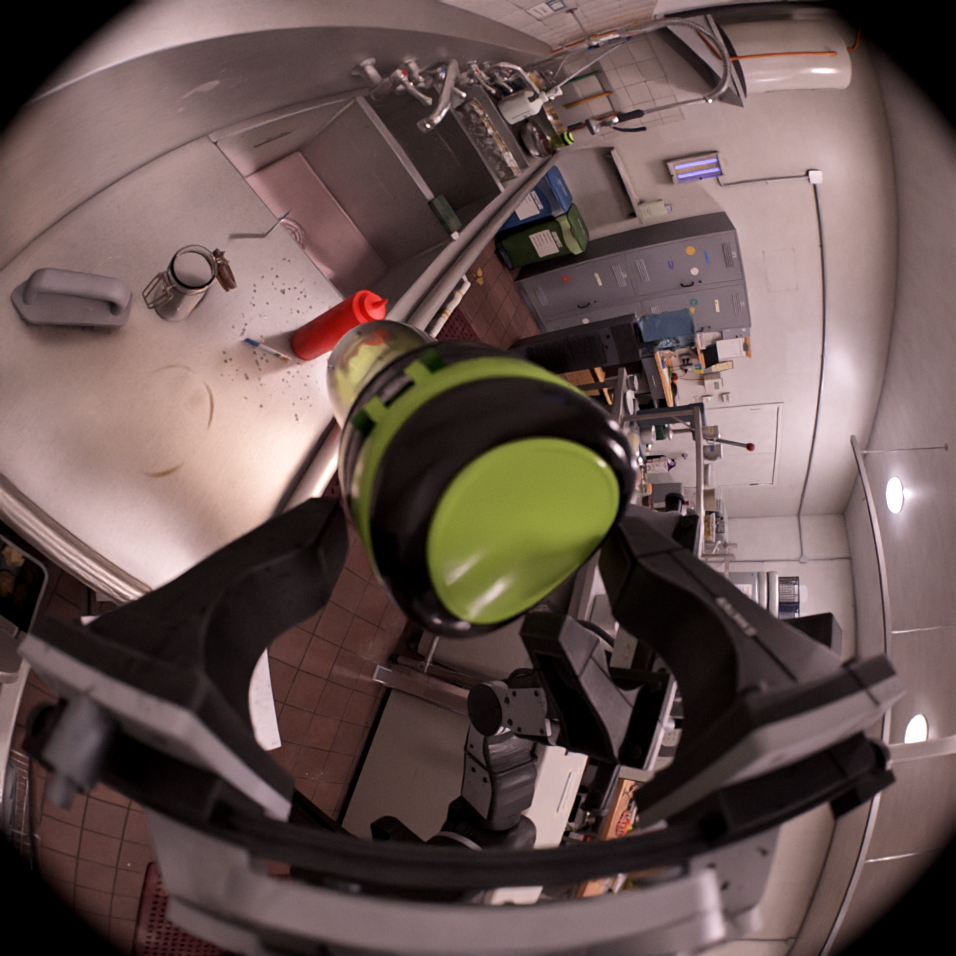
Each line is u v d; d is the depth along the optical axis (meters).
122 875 0.488
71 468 0.280
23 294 0.186
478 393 0.075
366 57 0.438
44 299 0.212
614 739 0.126
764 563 4.605
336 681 1.492
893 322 2.053
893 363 2.240
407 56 0.531
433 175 1.121
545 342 2.642
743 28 0.787
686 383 3.728
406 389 0.087
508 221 2.563
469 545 0.077
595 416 0.077
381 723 1.591
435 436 0.073
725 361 3.311
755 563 4.685
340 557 0.102
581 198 2.565
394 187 0.792
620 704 0.131
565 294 2.938
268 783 0.051
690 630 0.079
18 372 0.214
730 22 0.934
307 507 0.097
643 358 3.152
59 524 0.265
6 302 0.183
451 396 0.076
